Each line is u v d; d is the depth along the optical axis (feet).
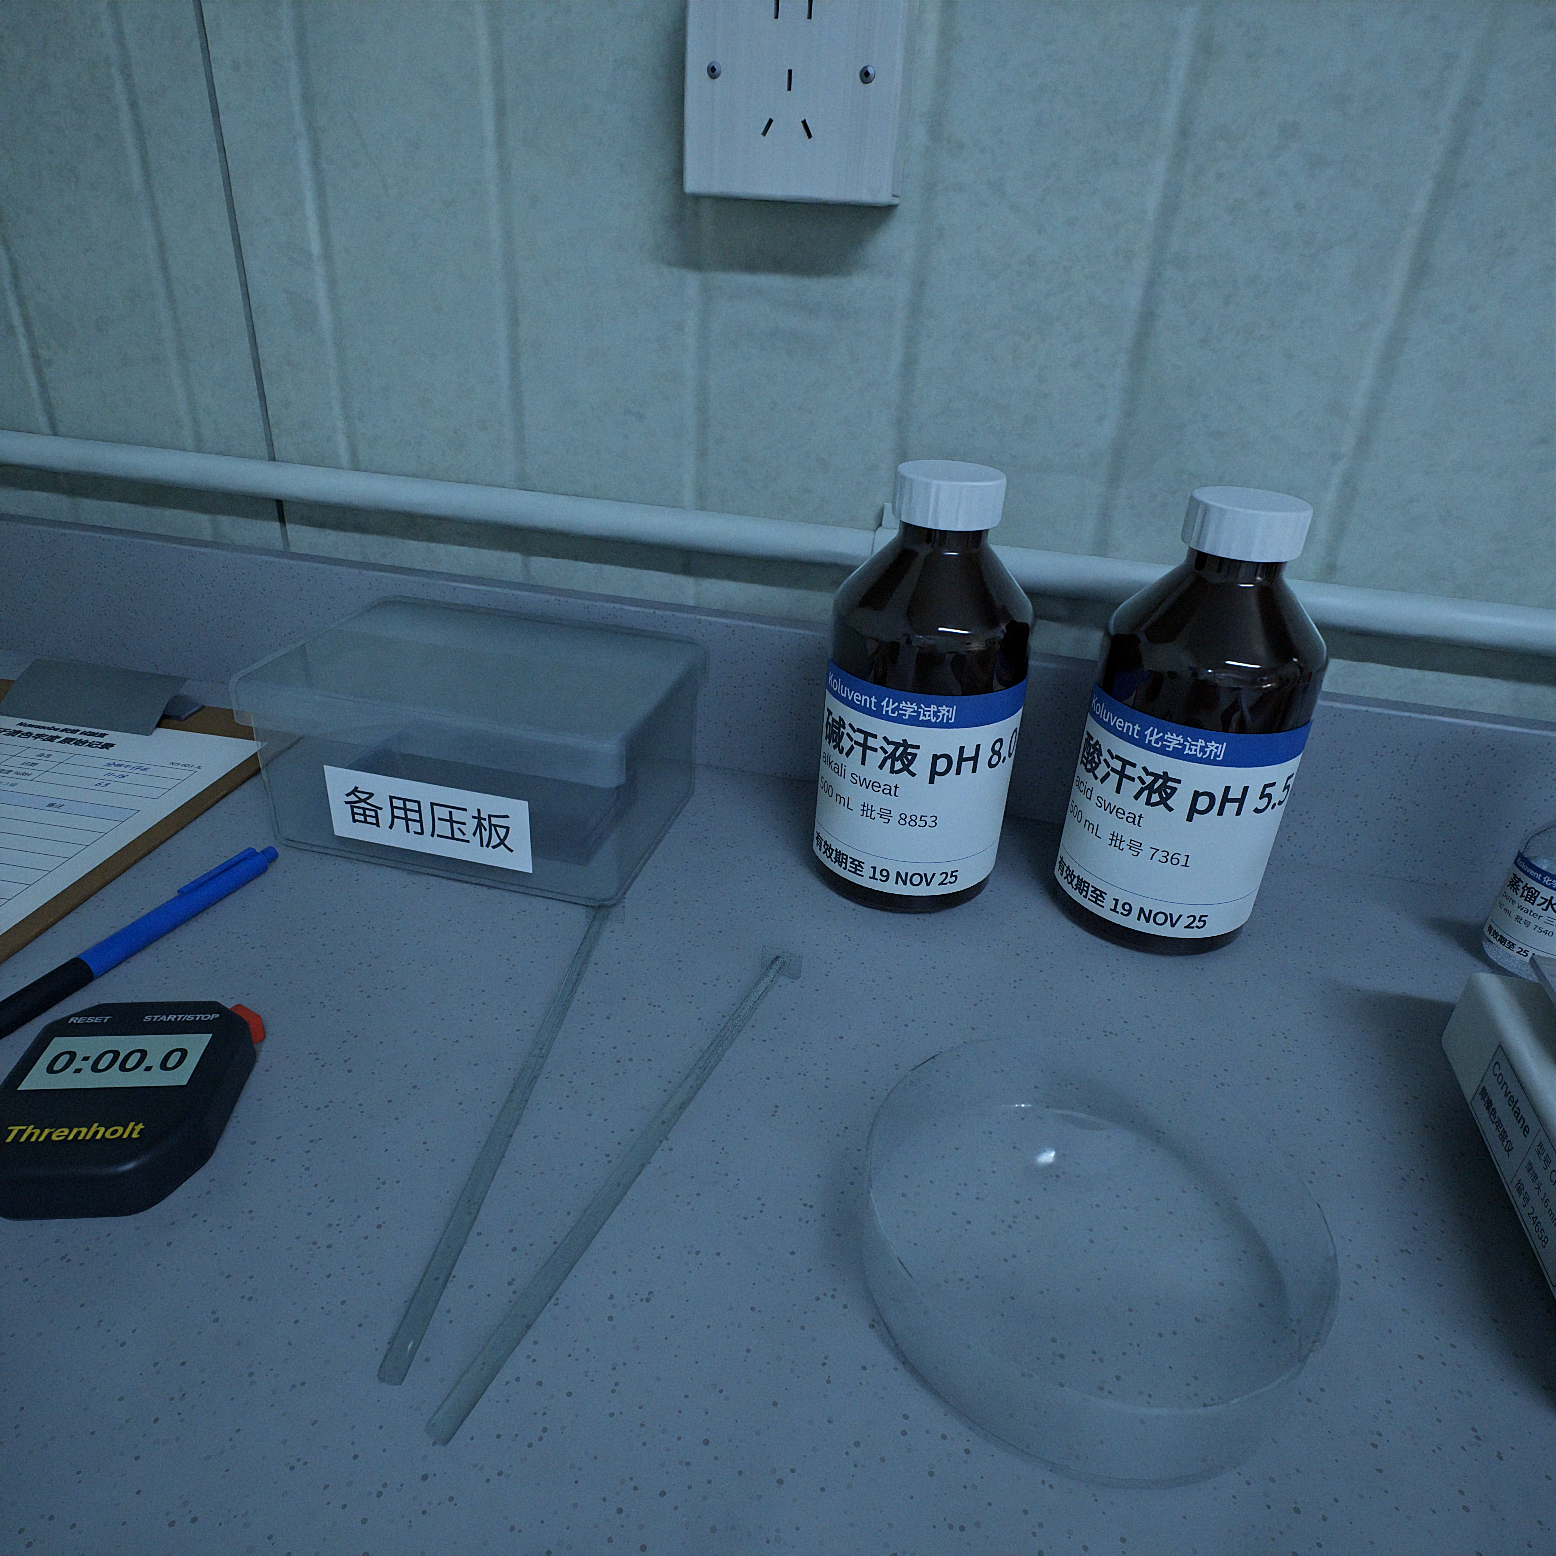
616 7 1.442
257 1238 0.951
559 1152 1.054
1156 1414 0.850
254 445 1.884
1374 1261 0.988
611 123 1.507
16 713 1.814
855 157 1.352
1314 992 1.339
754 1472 0.795
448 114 1.557
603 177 1.542
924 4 1.354
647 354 1.639
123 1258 0.927
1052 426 1.538
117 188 1.736
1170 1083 1.183
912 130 1.419
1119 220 1.405
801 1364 0.872
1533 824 1.502
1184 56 1.313
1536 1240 0.945
